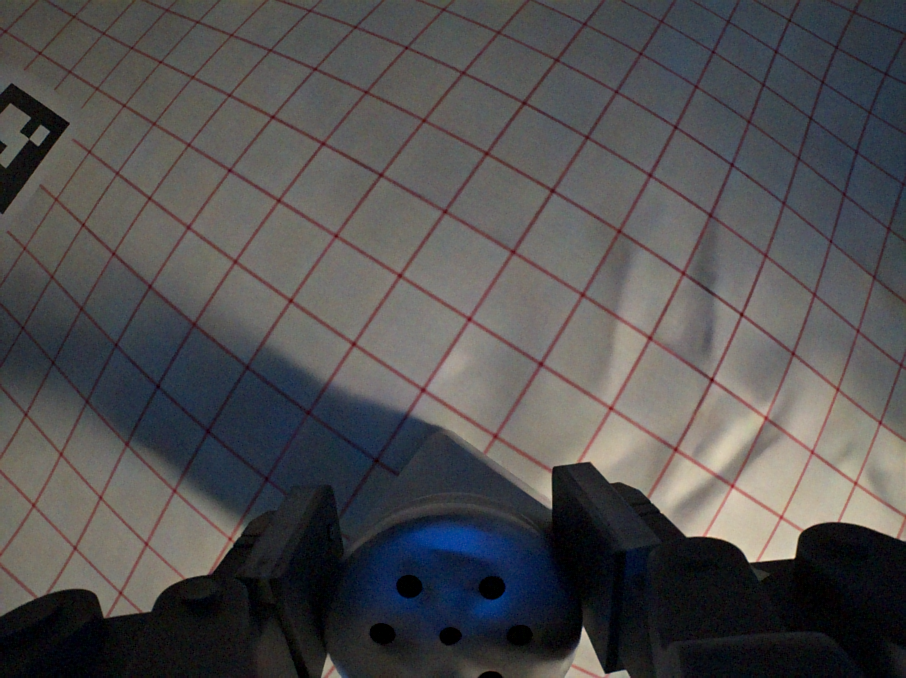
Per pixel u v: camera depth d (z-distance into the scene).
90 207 0.186
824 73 0.191
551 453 0.163
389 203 0.181
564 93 0.188
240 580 0.056
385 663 0.065
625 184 0.180
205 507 0.162
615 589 0.058
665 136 0.184
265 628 0.051
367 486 0.163
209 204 0.183
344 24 0.199
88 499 0.162
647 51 0.193
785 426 0.161
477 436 0.165
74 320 0.176
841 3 0.199
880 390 0.162
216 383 0.170
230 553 0.069
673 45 0.193
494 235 0.177
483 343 0.170
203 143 0.189
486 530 0.069
